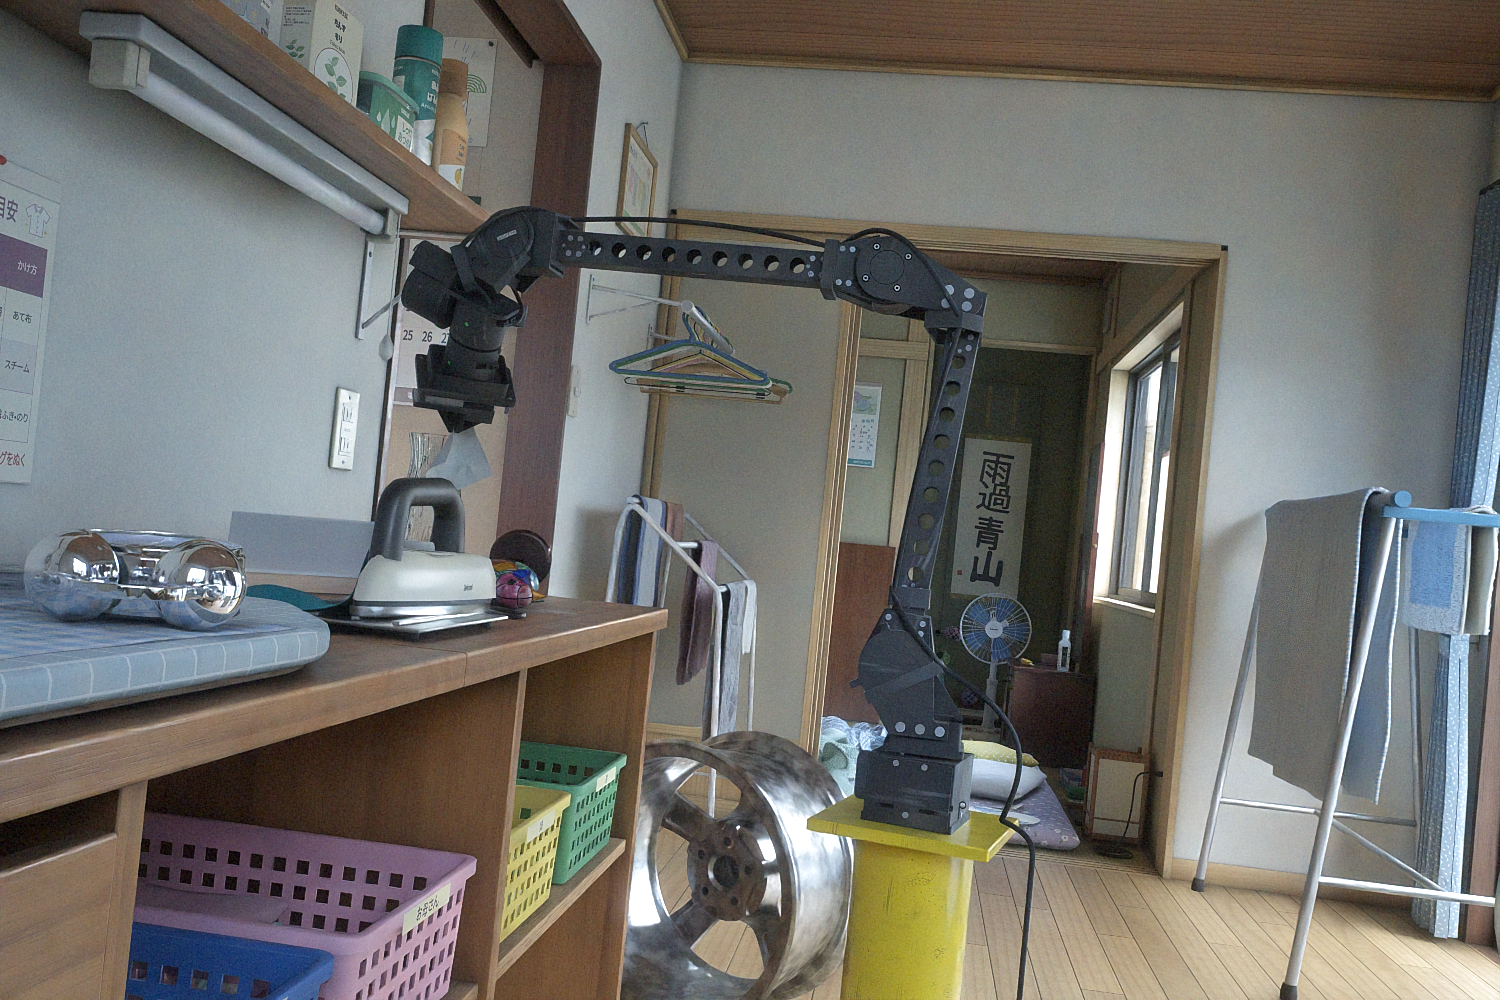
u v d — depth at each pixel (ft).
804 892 7.303
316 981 3.070
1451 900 9.074
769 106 13.315
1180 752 12.557
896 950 4.123
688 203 13.393
